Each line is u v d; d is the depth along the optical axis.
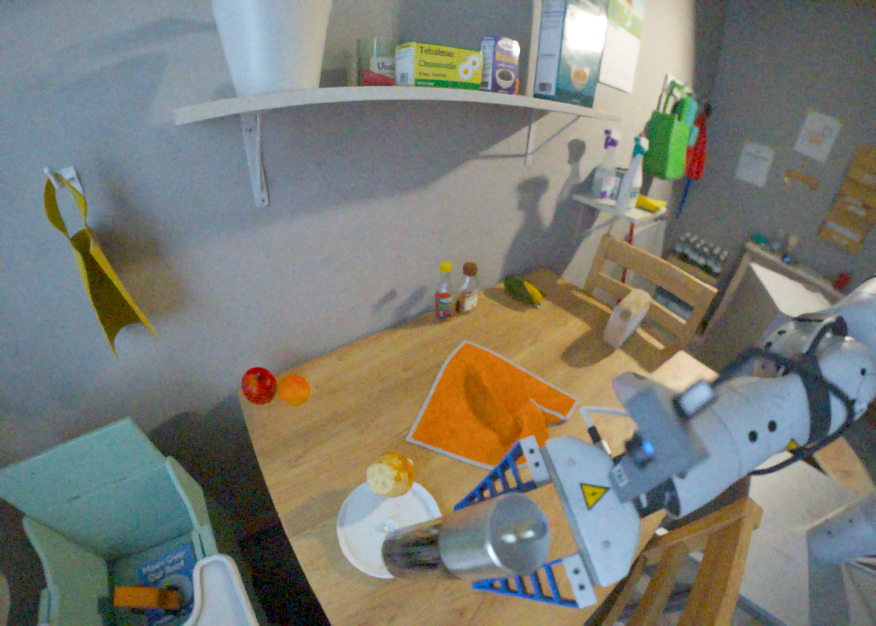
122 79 0.279
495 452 0.573
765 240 1.543
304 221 0.591
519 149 0.830
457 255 0.905
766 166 1.459
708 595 0.227
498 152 0.792
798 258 1.462
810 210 1.308
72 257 0.341
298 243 0.607
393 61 0.435
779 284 1.020
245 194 0.494
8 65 0.172
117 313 0.425
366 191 0.639
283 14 0.247
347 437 0.594
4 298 0.279
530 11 0.595
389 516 0.469
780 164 1.377
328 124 0.517
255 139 0.453
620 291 0.994
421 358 0.781
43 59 0.197
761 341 0.930
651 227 1.802
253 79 0.287
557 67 0.577
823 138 1.095
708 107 1.487
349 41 0.449
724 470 0.151
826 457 1.068
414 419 0.638
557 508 0.486
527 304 0.982
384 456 0.480
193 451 0.670
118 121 0.305
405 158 0.650
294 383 0.558
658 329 2.100
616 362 0.784
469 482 0.530
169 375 0.550
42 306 0.330
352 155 0.578
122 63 0.268
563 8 0.496
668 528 1.005
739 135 1.529
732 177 1.683
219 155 0.433
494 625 0.336
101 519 0.387
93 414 0.459
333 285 0.710
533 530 0.161
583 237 1.318
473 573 0.170
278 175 0.514
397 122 0.593
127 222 0.384
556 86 0.602
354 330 0.817
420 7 0.473
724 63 1.391
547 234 1.130
